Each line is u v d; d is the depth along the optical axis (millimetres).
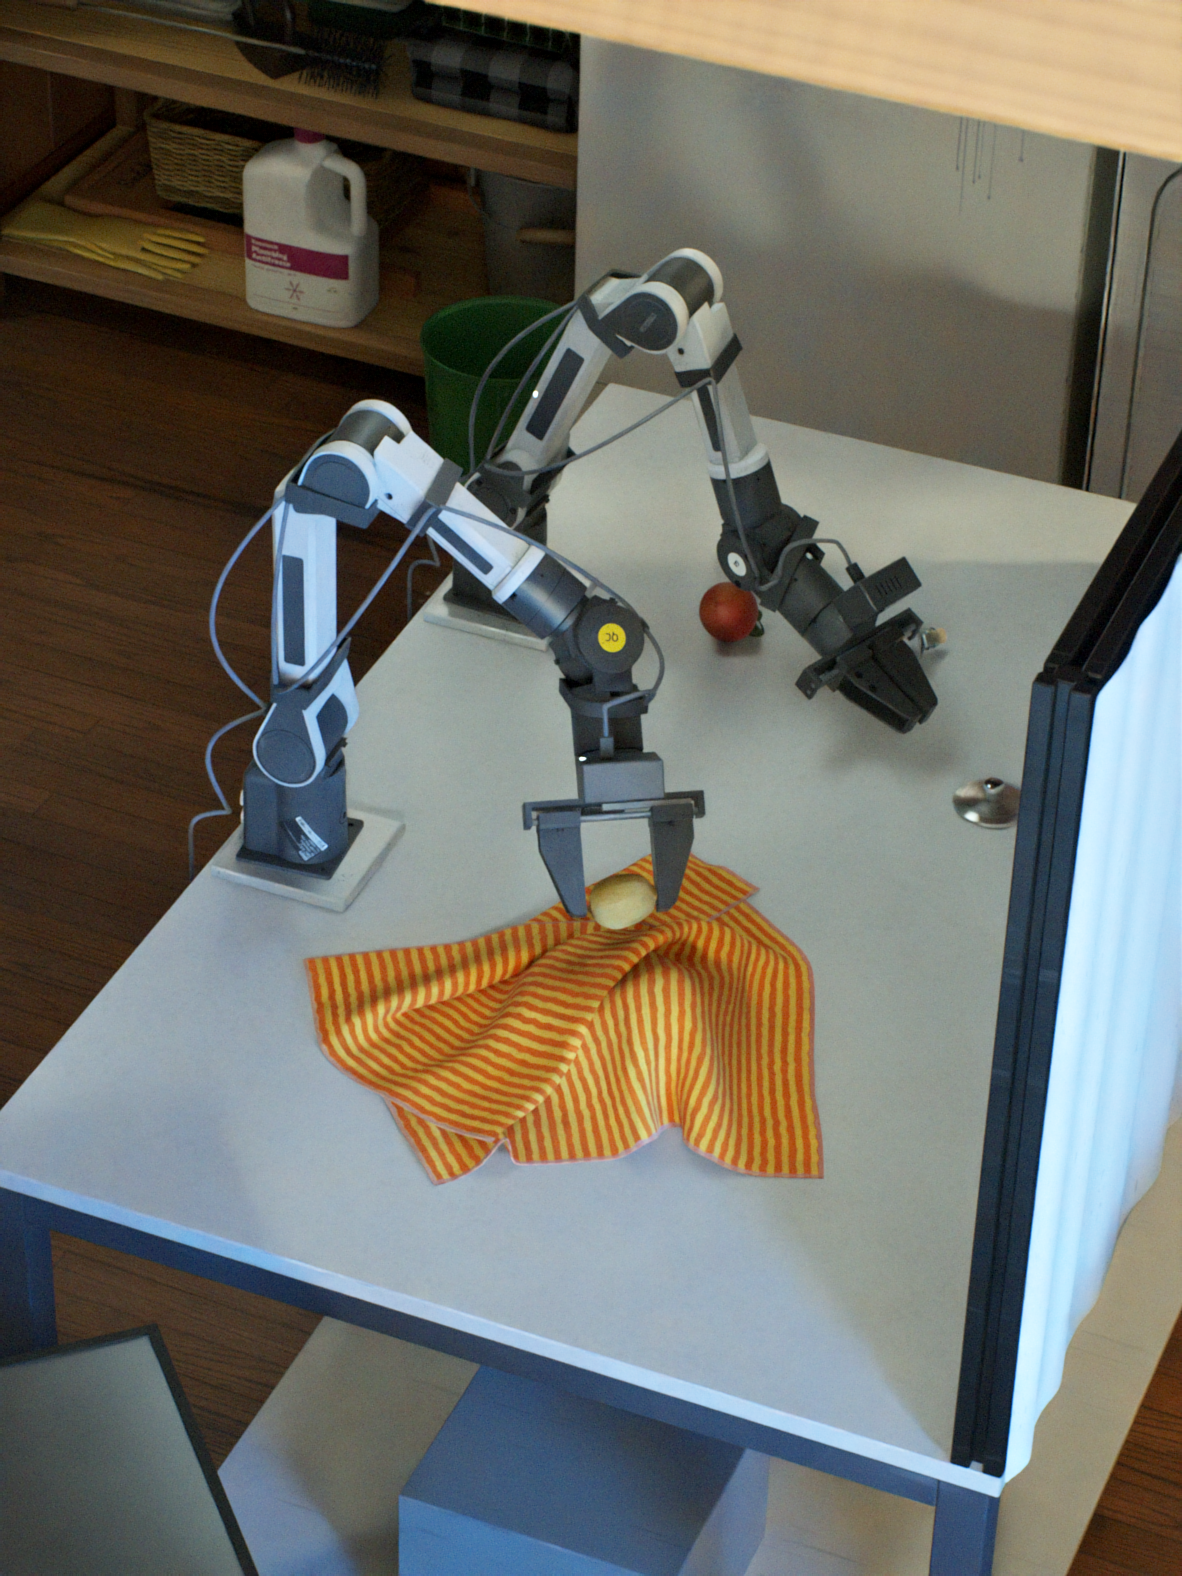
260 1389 4216
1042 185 4911
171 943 3446
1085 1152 2882
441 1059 3321
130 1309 4312
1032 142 4886
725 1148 3219
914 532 4016
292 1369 3908
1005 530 4022
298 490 3272
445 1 1089
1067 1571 3718
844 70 1045
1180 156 1018
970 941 3471
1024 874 2638
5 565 5516
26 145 6233
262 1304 4322
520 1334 3063
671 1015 3242
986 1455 2935
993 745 3714
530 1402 3628
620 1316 3078
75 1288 4337
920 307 5077
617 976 3292
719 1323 3074
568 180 5534
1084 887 2648
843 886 3532
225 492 5684
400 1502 3534
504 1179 3205
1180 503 2736
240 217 6093
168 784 5102
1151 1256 4066
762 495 3665
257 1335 4283
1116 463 5035
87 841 4999
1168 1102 3181
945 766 3685
